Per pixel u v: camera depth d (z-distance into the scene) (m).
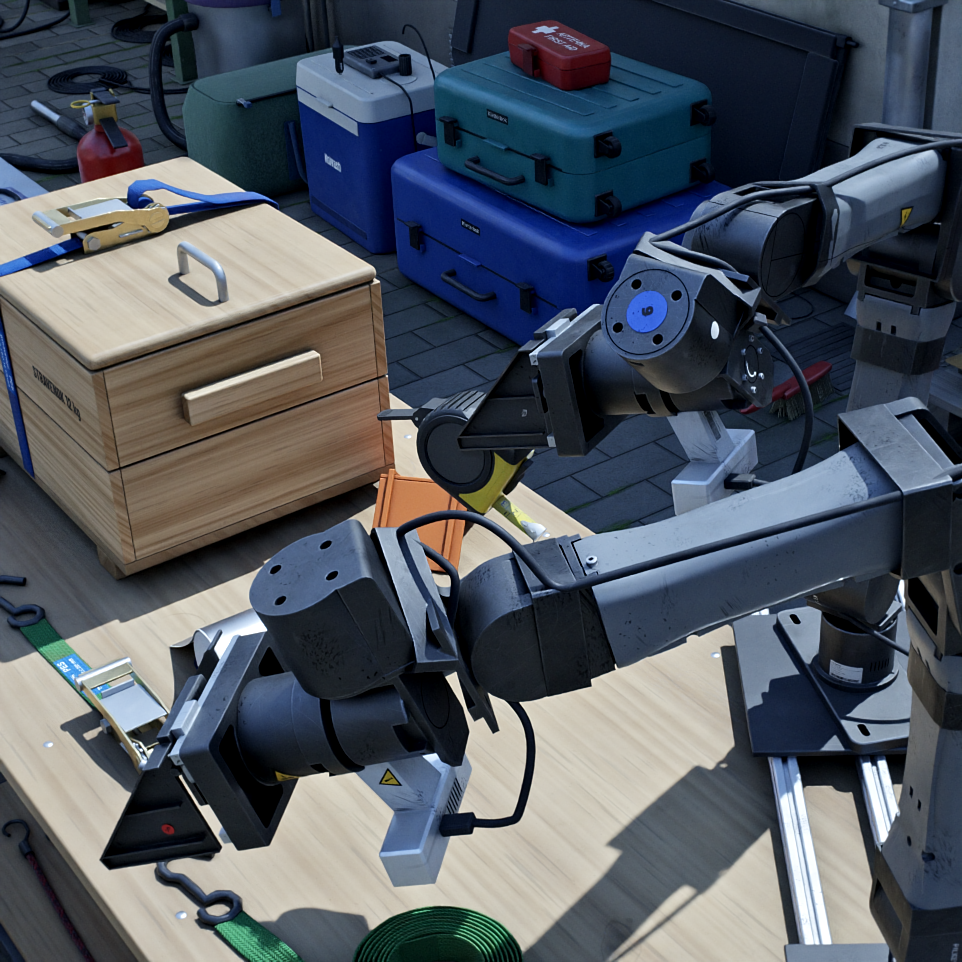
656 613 0.904
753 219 1.111
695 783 1.430
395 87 4.102
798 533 0.900
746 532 0.903
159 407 1.631
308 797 1.438
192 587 1.704
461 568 1.710
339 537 0.898
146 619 1.662
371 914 1.322
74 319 1.638
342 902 1.335
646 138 3.570
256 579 0.900
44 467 1.797
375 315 1.729
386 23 5.113
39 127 5.124
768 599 0.914
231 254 1.748
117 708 1.495
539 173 3.569
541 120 3.541
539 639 0.903
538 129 3.548
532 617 0.900
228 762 0.944
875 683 1.460
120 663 1.538
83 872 1.377
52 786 1.464
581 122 3.490
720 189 3.730
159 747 0.931
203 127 4.493
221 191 1.892
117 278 1.712
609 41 4.193
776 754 1.419
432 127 4.146
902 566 0.897
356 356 1.736
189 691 0.958
